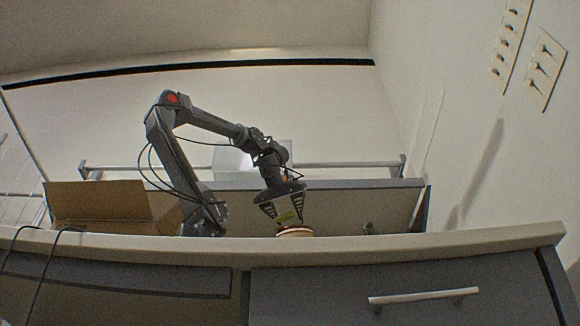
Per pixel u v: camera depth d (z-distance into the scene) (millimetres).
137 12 2364
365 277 537
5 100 1086
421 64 1500
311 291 524
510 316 465
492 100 929
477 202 1036
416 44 1542
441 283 520
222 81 2250
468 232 550
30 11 2257
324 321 489
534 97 717
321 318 492
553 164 662
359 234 1382
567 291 477
